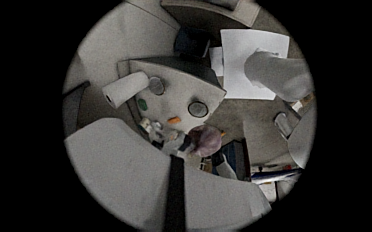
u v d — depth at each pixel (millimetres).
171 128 632
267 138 1520
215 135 89
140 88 326
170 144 60
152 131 840
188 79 307
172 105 440
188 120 492
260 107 1070
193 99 371
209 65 947
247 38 155
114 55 203
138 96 477
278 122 928
